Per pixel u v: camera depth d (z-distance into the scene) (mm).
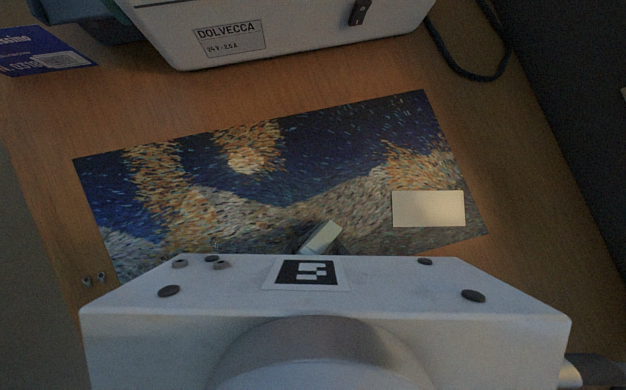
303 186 220
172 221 208
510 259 234
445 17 248
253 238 213
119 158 208
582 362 65
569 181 247
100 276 200
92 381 61
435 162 234
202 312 57
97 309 58
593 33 193
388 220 225
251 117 222
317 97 229
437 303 61
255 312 57
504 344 56
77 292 198
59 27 212
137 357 59
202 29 168
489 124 243
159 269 83
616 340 238
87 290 198
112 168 206
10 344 987
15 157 201
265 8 164
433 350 57
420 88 239
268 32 186
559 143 247
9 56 182
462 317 56
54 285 1018
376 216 224
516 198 240
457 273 81
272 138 221
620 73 188
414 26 223
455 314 56
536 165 245
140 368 60
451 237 229
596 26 190
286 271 82
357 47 237
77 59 199
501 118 245
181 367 59
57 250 199
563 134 240
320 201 221
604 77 197
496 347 56
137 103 213
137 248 203
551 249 239
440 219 228
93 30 192
